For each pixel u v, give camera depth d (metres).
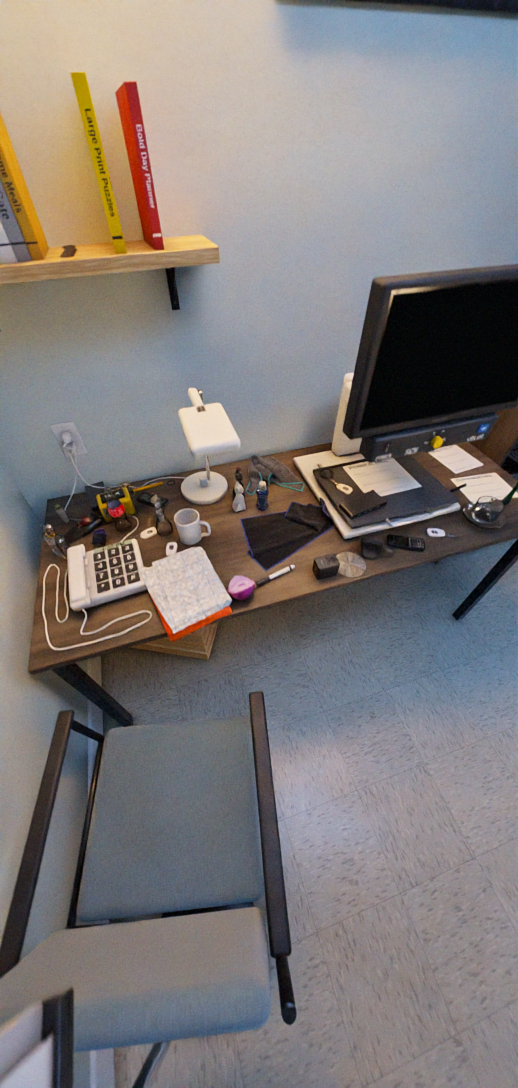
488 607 1.806
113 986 0.491
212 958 0.535
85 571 1.032
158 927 0.659
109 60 0.662
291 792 1.311
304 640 1.712
